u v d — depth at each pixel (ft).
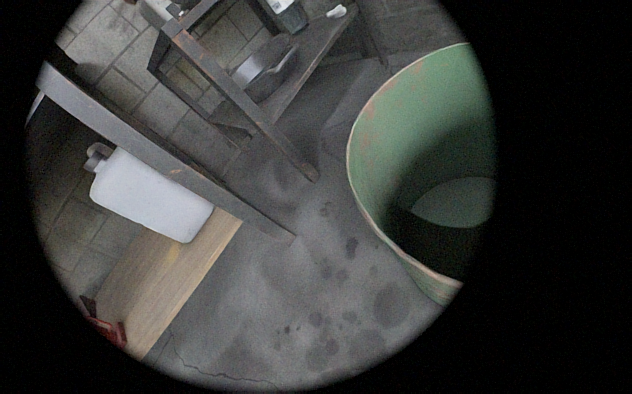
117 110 2.505
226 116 2.619
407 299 1.203
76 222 2.608
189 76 3.059
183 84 3.037
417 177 1.274
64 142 2.222
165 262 2.000
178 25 1.264
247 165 3.439
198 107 3.024
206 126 3.360
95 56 2.360
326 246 1.811
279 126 3.504
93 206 2.704
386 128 0.961
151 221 1.664
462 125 0.974
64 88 0.901
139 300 1.903
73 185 2.518
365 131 0.878
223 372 1.623
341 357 1.218
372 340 1.177
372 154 0.943
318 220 2.017
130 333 1.675
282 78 2.029
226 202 1.551
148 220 1.657
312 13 2.902
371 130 0.907
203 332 2.047
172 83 2.765
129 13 2.441
